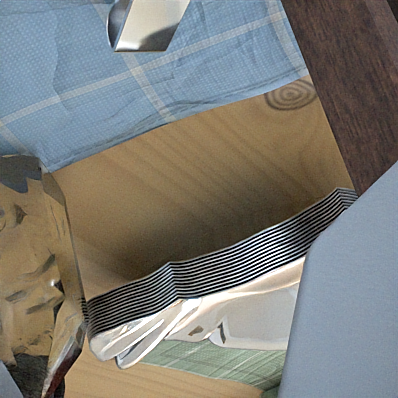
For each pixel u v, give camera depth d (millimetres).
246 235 303
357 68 158
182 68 243
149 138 273
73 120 253
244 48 243
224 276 289
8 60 225
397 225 63
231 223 328
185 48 237
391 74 151
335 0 165
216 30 234
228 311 366
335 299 55
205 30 233
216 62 245
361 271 58
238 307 366
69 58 229
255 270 283
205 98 259
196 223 331
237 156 295
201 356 460
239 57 246
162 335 350
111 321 312
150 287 305
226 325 369
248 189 317
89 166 278
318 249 61
